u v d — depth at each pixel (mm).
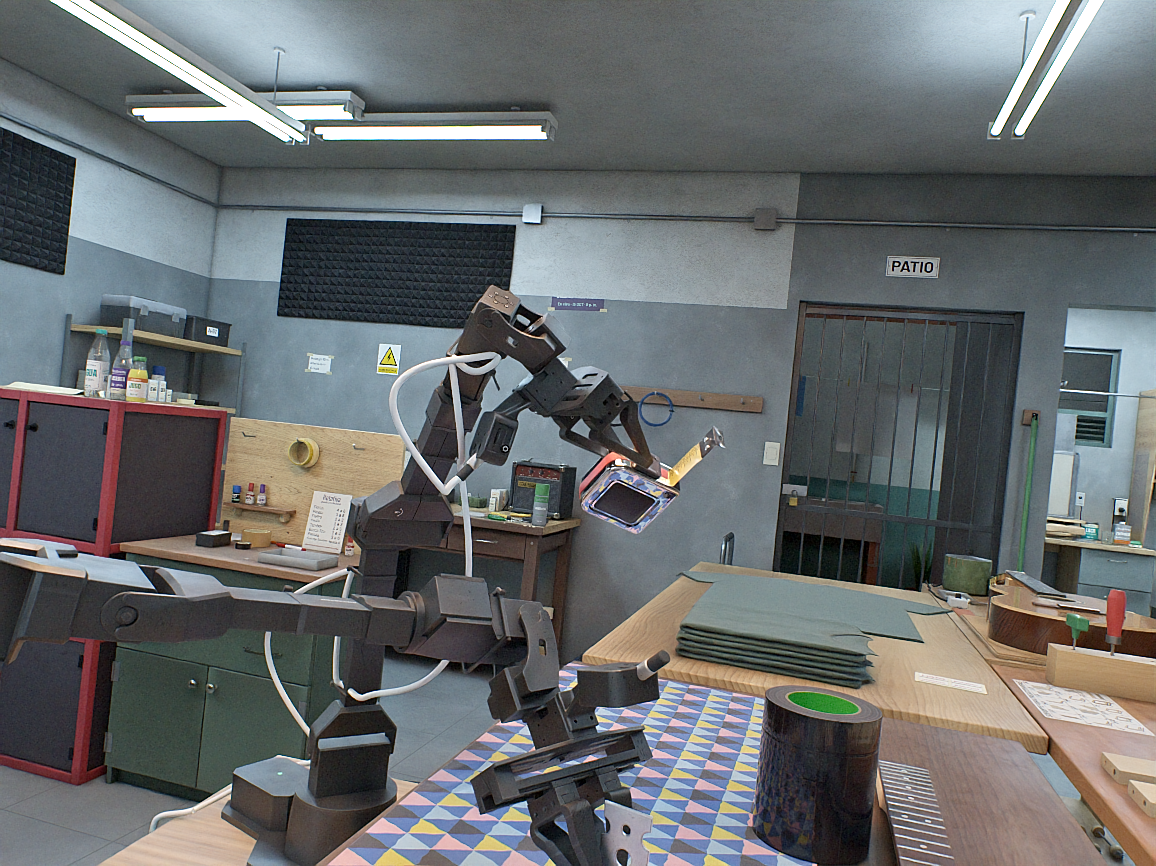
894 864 817
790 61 3112
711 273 4411
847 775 800
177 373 5109
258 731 2476
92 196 4413
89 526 2637
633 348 4516
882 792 918
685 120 3772
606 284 4569
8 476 2735
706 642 1536
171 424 2844
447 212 4825
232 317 5241
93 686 2627
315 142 4616
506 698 647
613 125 3920
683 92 3479
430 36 3211
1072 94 3142
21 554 514
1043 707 1456
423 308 4858
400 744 3212
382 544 940
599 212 4593
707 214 4427
